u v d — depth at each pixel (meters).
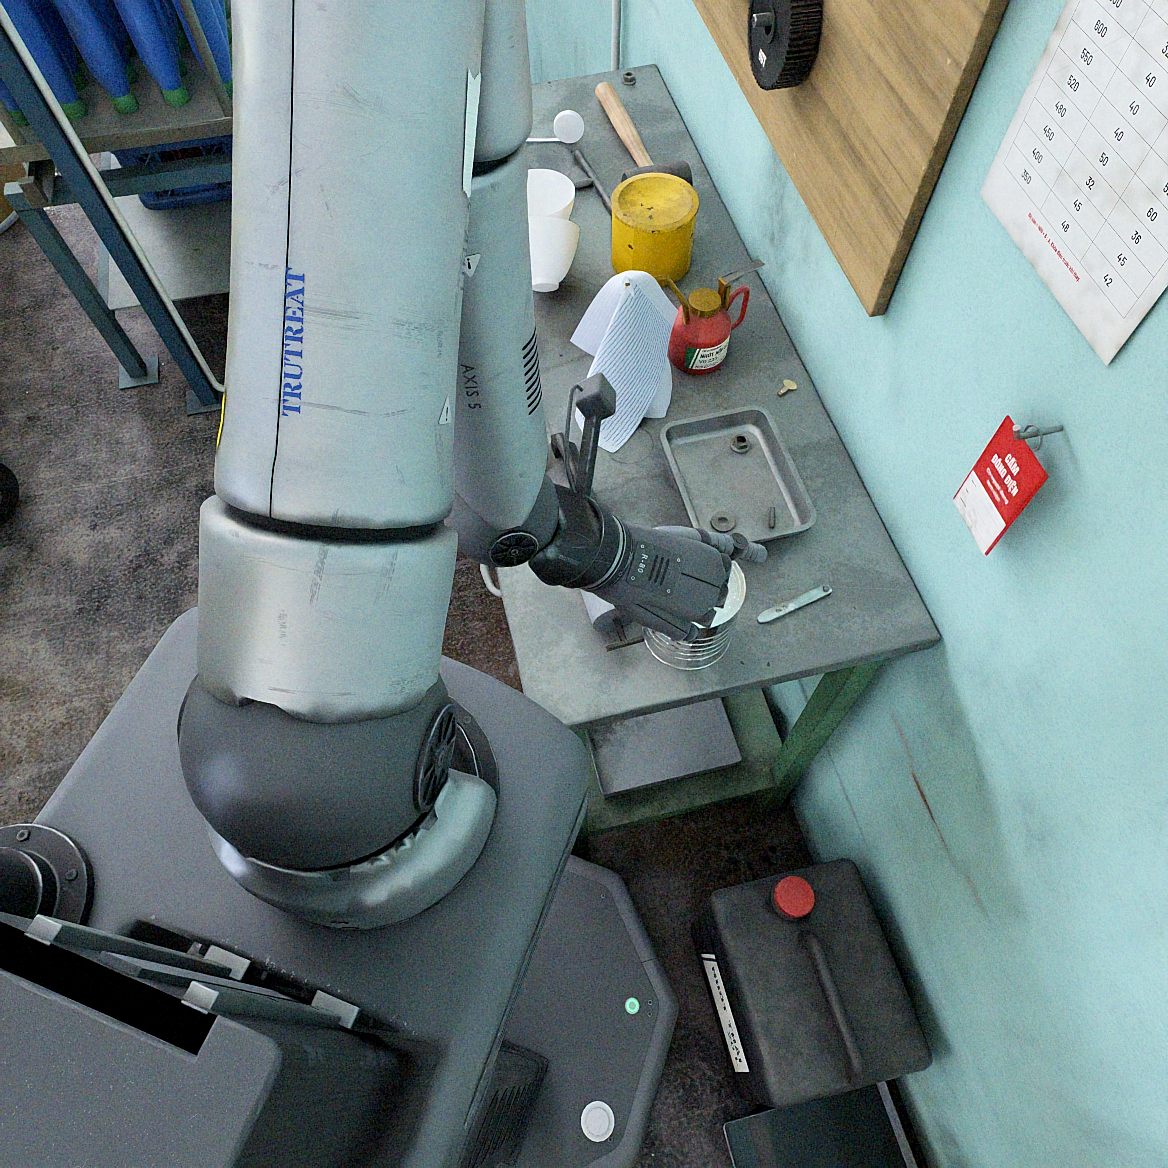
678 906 1.614
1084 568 0.729
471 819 0.412
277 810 0.333
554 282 1.232
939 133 0.767
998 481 0.776
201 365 2.140
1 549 2.036
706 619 0.653
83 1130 0.258
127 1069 0.266
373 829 0.352
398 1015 0.425
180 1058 0.267
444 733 0.384
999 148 0.721
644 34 1.579
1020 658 0.845
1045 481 0.717
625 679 0.958
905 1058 1.193
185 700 0.371
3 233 2.584
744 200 1.278
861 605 0.999
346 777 0.335
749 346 1.205
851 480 1.088
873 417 1.029
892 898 1.301
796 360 1.190
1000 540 0.835
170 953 0.372
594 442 0.597
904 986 1.243
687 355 1.151
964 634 0.935
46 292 2.460
